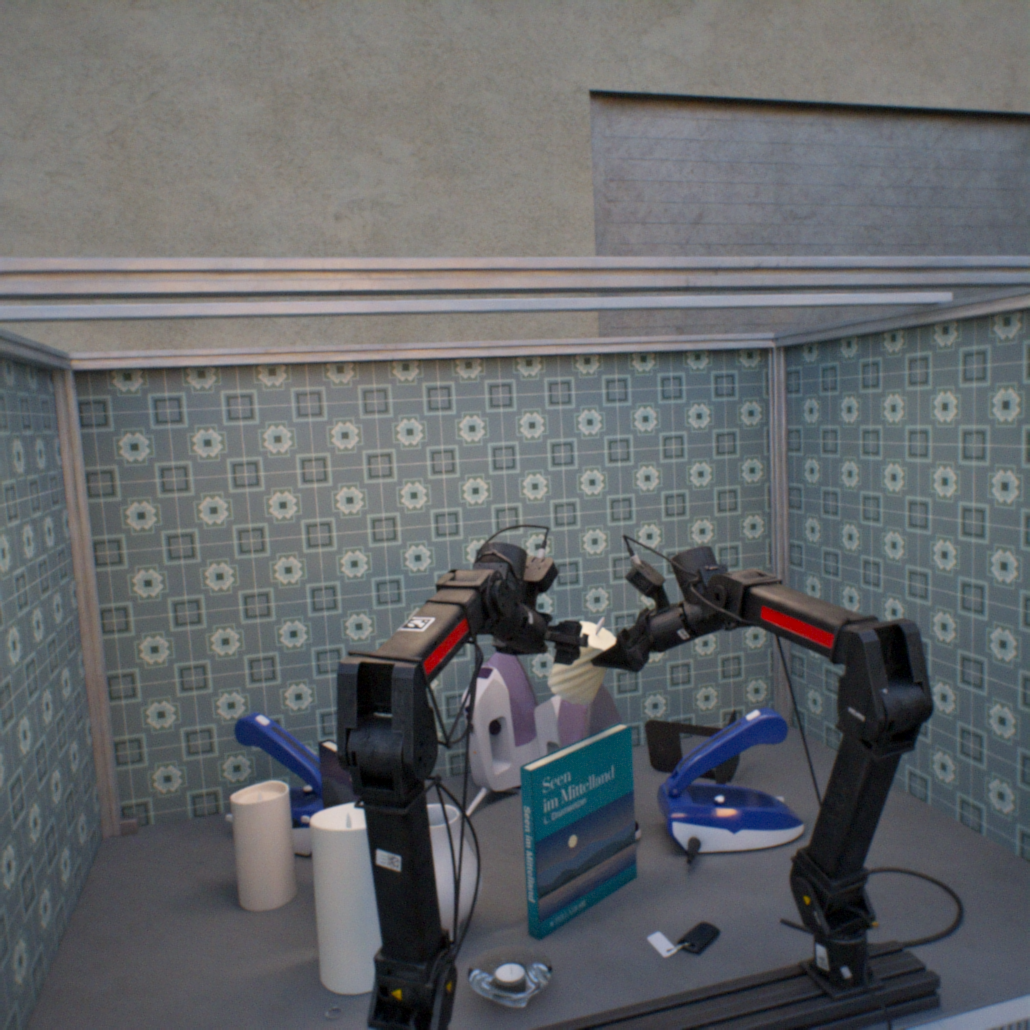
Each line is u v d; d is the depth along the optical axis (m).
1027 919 1.215
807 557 1.871
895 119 2.058
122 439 1.571
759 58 1.916
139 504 1.589
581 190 1.835
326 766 1.356
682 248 1.942
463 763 1.805
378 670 0.857
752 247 1.988
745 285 0.876
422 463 1.722
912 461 1.540
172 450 1.595
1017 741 1.365
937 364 1.465
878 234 2.074
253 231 1.667
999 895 1.276
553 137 1.808
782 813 1.447
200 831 1.609
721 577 1.138
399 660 0.851
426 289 0.791
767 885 1.334
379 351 1.657
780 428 1.906
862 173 2.047
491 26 1.752
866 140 2.042
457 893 0.930
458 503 1.750
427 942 0.890
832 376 1.739
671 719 1.927
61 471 1.513
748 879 1.353
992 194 2.151
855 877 1.023
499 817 1.604
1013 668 1.361
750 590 1.097
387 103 1.712
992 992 1.071
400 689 0.834
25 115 1.546
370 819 0.867
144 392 1.573
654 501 1.866
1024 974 1.101
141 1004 1.130
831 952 1.025
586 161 1.832
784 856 1.416
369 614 1.722
